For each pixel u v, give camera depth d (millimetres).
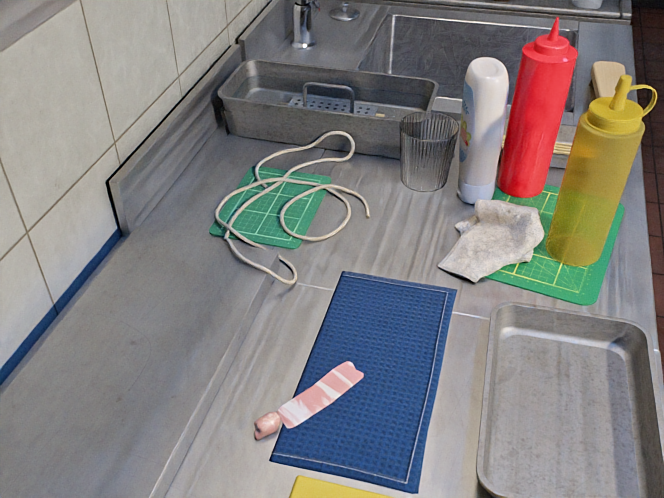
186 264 873
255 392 760
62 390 725
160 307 815
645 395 726
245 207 1011
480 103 895
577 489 667
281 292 879
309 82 1128
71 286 884
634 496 661
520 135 958
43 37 750
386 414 732
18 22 339
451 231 967
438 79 1610
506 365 783
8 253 756
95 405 710
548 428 719
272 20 1356
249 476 682
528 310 807
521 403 743
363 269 910
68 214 850
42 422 695
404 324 830
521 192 1011
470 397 751
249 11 1291
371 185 1054
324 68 1183
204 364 748
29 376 740
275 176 1071
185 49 1070
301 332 826
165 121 1024
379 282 887
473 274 881
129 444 674
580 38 1431
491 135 922
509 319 817
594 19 1507
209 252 890
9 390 726
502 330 817
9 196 741
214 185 1060
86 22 818
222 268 866
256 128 1139
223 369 764
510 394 752
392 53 1600
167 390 723
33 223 788
